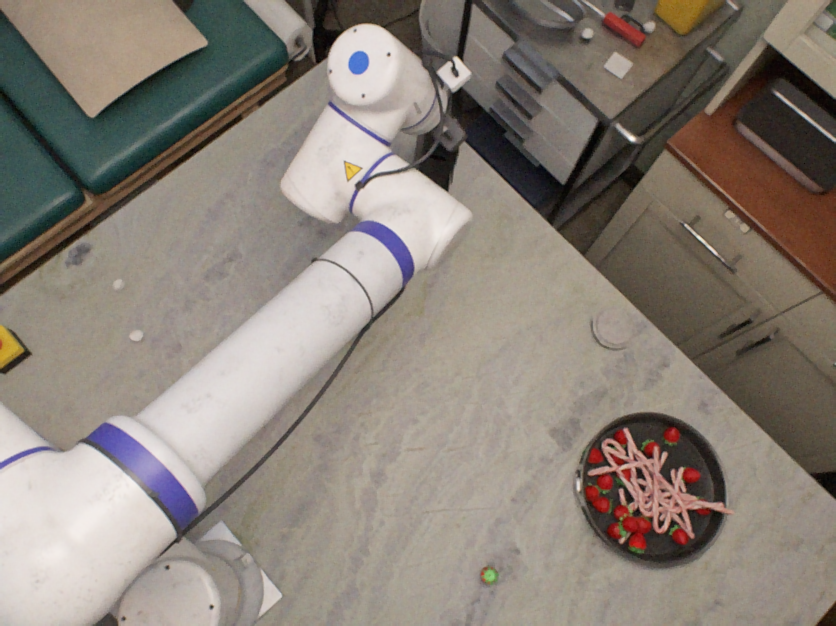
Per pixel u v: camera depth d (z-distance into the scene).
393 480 1.433
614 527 1.386
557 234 1.604
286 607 1.358
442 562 1.393
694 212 1.608
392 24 2.582
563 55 1.557
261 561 1.379
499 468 1.449
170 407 0.665
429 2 2.237
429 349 1.515
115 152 1.644
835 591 1.409
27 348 1.473
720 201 1.514
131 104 1.681
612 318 1.515
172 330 1.503
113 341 1.491
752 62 1.351
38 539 0.561
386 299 0.838
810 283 1.469
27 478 0.588
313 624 1.351
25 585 0.549
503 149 2.182
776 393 1.863
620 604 1.385
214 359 0.707
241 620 1.277
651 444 1.434
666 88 1.699
